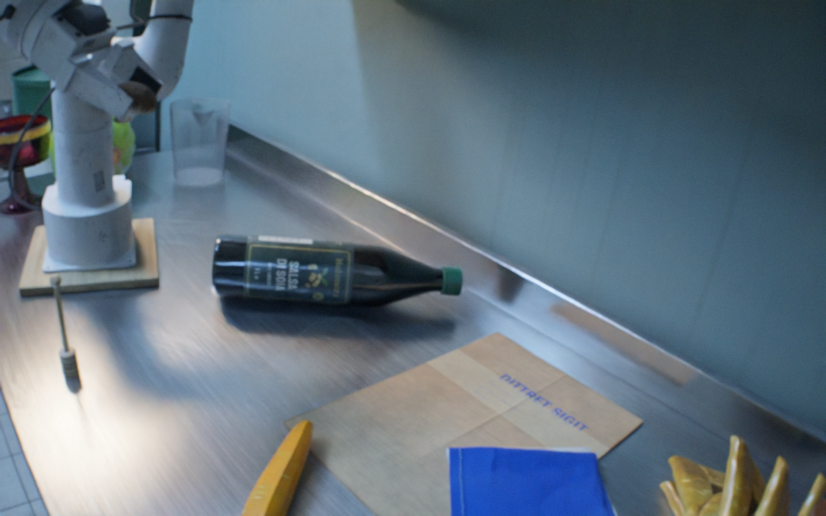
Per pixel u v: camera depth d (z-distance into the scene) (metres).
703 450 0.588
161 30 0.646
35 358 0.583
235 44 1.233
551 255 0.777
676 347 0.669
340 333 0.718
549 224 0.769
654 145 0.640
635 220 0.679
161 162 1.162
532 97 0.744
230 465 0.508
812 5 0.467
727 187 0.587
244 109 1.252
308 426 0.532
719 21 0.547
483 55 0.783
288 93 1.122
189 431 0.537
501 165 0.804
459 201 0.872
